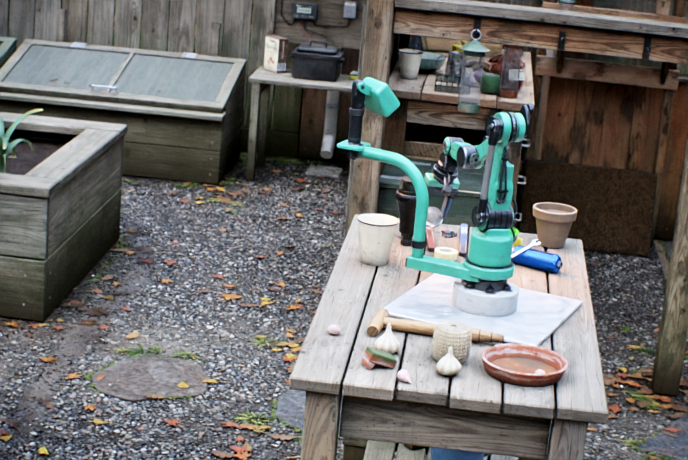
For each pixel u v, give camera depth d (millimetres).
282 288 5945
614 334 5738
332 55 7453
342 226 6888
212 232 6629
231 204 7088
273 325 5517
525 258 3611
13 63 7633
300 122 8102
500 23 4898
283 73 7597
